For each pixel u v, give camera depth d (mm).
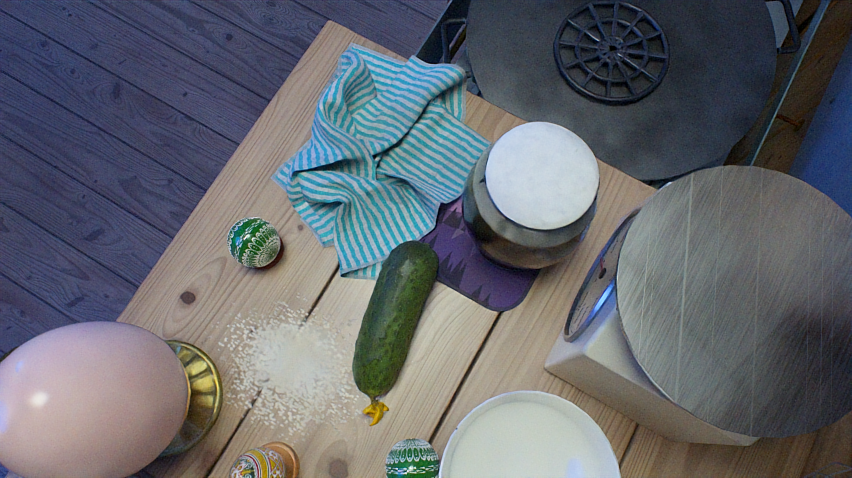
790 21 863
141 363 391
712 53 850
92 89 1510
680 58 848
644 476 511
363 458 516
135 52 1536
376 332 491
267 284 554
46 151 1468
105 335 388
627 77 821
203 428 515
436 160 577
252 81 1514
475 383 531
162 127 1483
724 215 369
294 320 546
